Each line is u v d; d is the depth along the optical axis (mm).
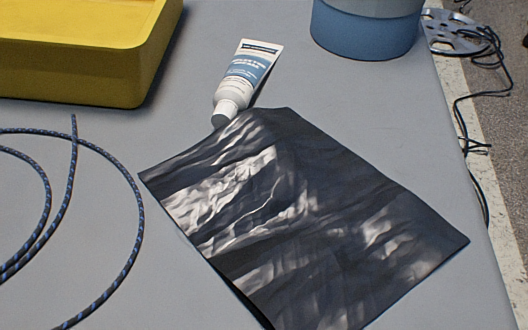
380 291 328
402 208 375
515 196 1472
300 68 525
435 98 499
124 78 429
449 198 398
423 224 365
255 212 370
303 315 304
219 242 350
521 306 1201
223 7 615
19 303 311
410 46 561
